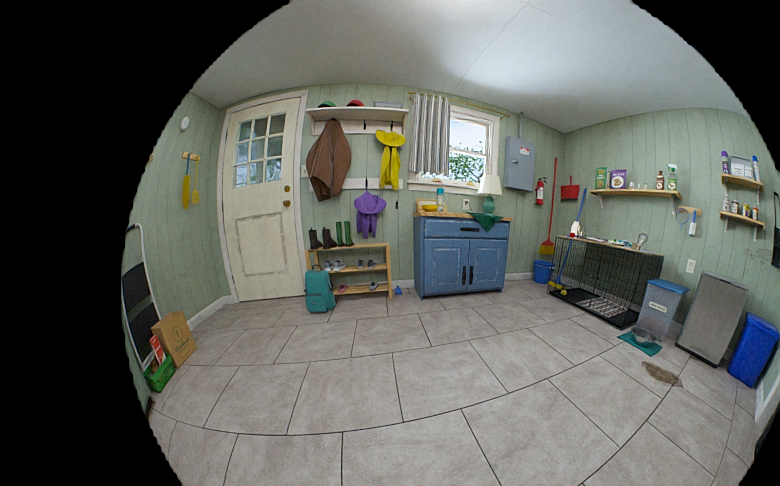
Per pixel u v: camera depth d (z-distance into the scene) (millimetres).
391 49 840
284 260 1537
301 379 759
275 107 977
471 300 1843
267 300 1546
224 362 696
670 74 457
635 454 452
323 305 1369
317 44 571
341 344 1069
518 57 925
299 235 1513
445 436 608
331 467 432
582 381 861
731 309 656
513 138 1830
